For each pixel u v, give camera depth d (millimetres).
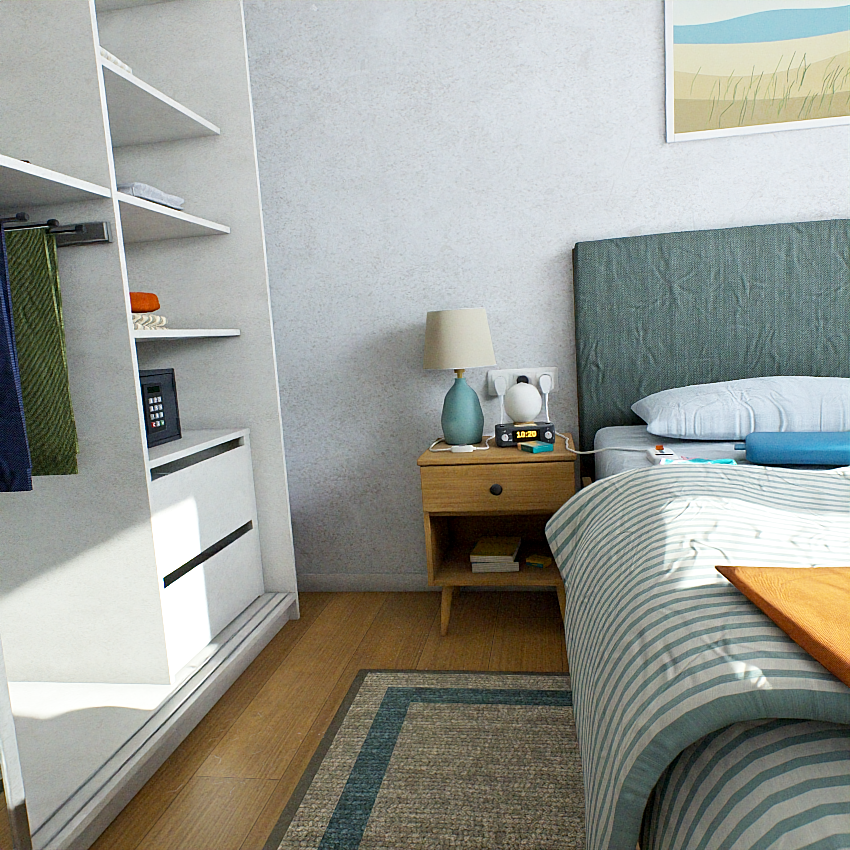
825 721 466
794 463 1364
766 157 2037
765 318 2023
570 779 1338
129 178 2095
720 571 609
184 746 1543
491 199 2176
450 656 1889
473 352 2023
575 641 891
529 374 2222
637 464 1506
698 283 2039
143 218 1755
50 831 1163
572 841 1177
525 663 1823
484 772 1376
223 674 1703
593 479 2217
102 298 1538
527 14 2086
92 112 1483
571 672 921
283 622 2167
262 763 1461
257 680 1825
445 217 2206
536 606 2191
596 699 664
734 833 428
